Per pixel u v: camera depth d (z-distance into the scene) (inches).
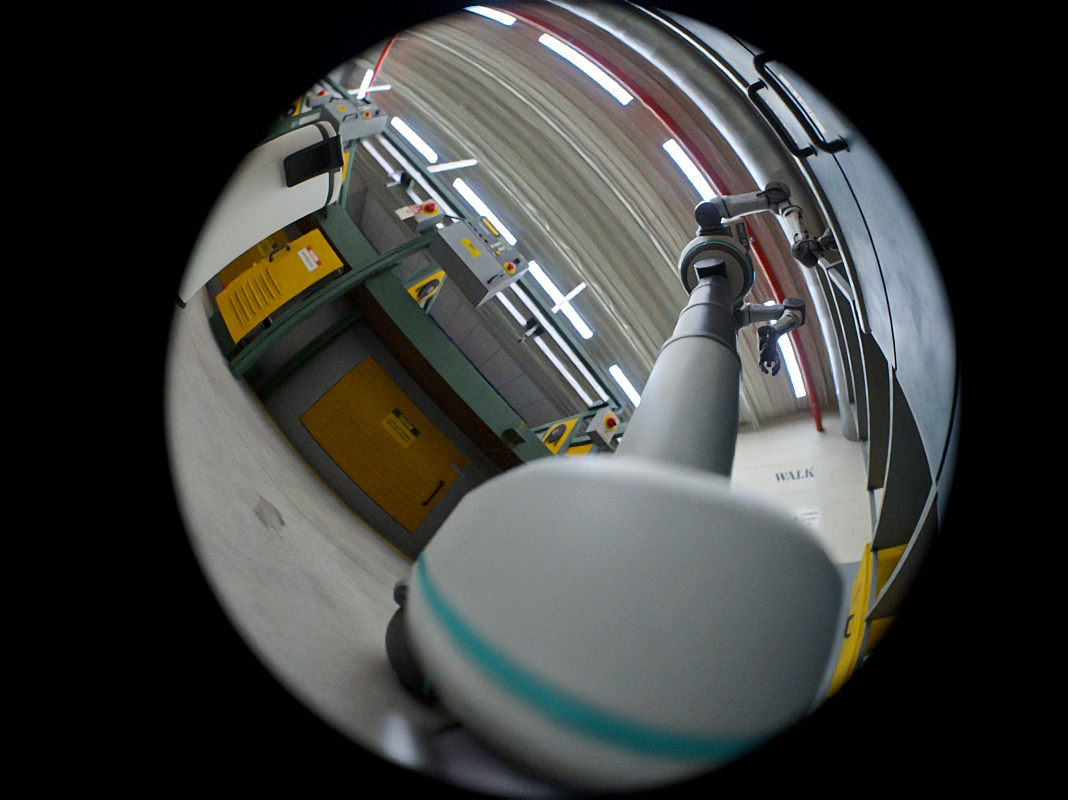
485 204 123.63
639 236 103.25
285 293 29.59
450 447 62.44
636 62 50.86
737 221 38.80
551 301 147.91
